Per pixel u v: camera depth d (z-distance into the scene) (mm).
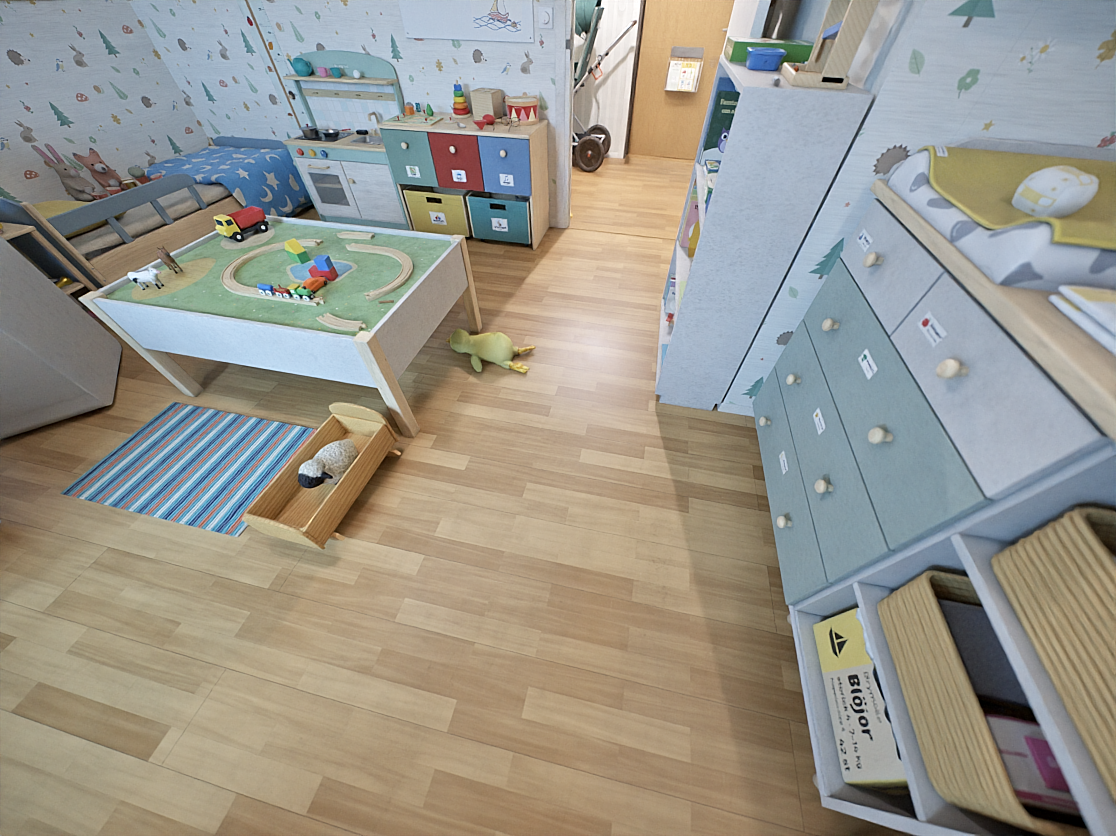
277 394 1601
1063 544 451
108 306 1224
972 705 518
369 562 1140
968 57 724
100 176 2164
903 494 665
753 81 867
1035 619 472
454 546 1179
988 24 689
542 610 1062
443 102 2358
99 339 1640
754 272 1114
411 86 2327
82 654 963
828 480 894
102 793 796
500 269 2363
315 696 920
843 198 942
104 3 2178
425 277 1351
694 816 797
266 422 1490
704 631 1034
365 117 2485
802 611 964
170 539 1172
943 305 647
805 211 969
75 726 868
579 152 3597
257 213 1565
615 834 777
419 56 2206
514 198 2669
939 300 657
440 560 1149
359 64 2270
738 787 828
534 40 2053
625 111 3733
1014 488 494
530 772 838
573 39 2048
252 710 898
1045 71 716
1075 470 438
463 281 1656
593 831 779
